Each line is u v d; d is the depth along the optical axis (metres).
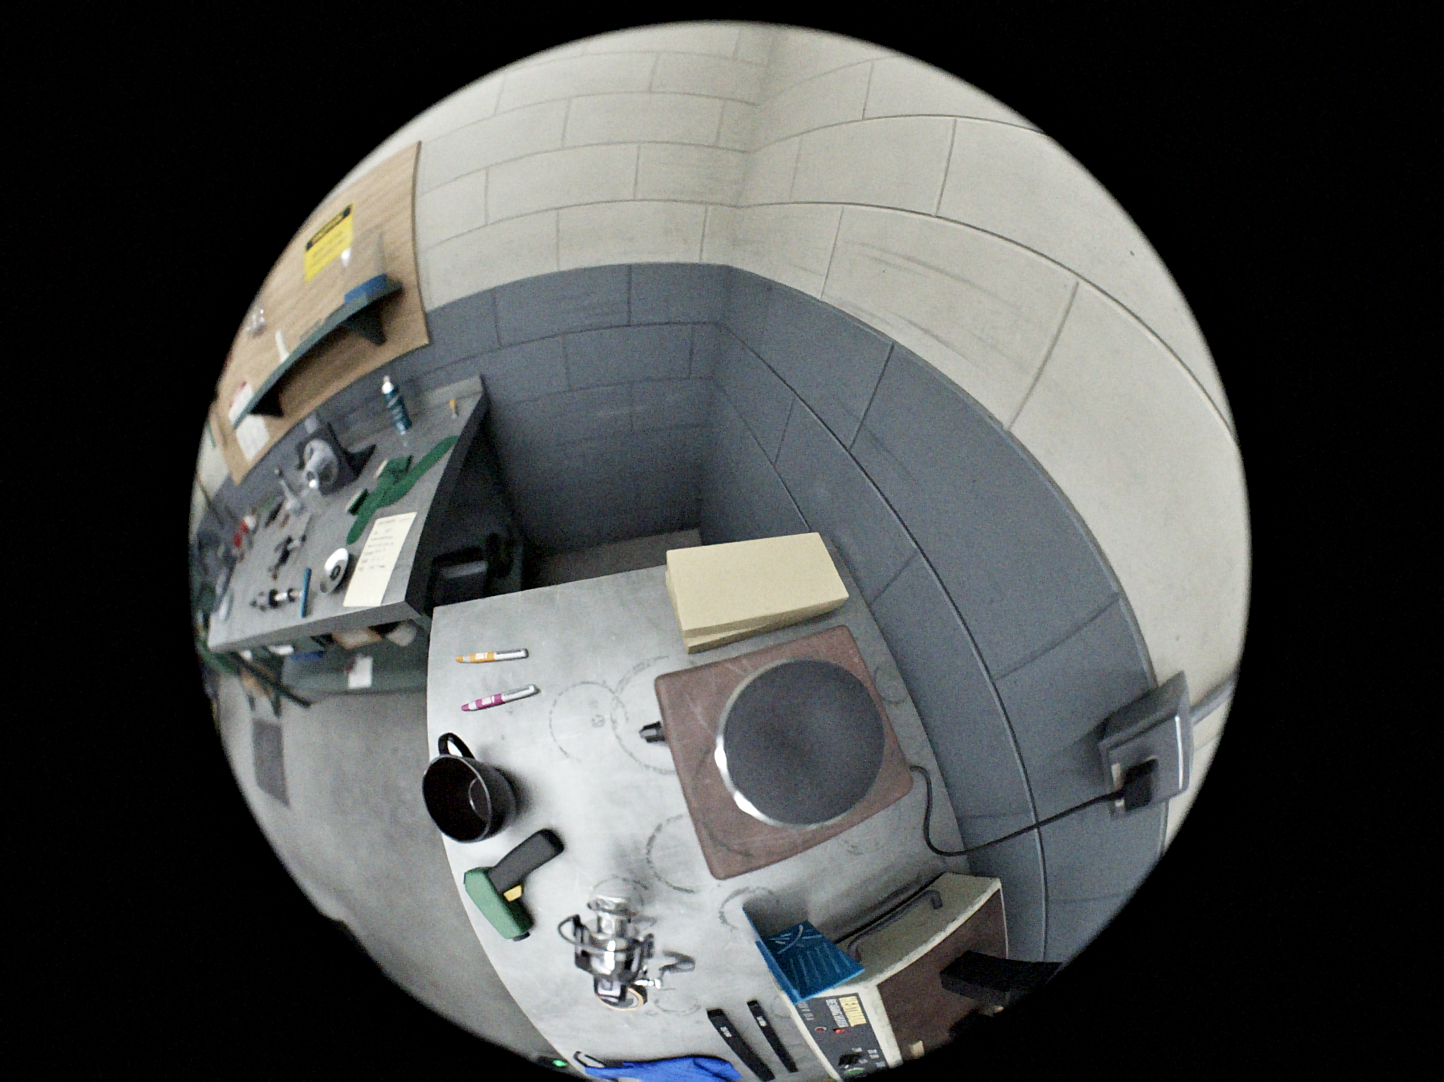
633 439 1.163
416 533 0.444
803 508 0.684
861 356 0.412
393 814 0.589
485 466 0.898
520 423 0.936
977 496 0.293
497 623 0.404
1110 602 0.140
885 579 0.477
